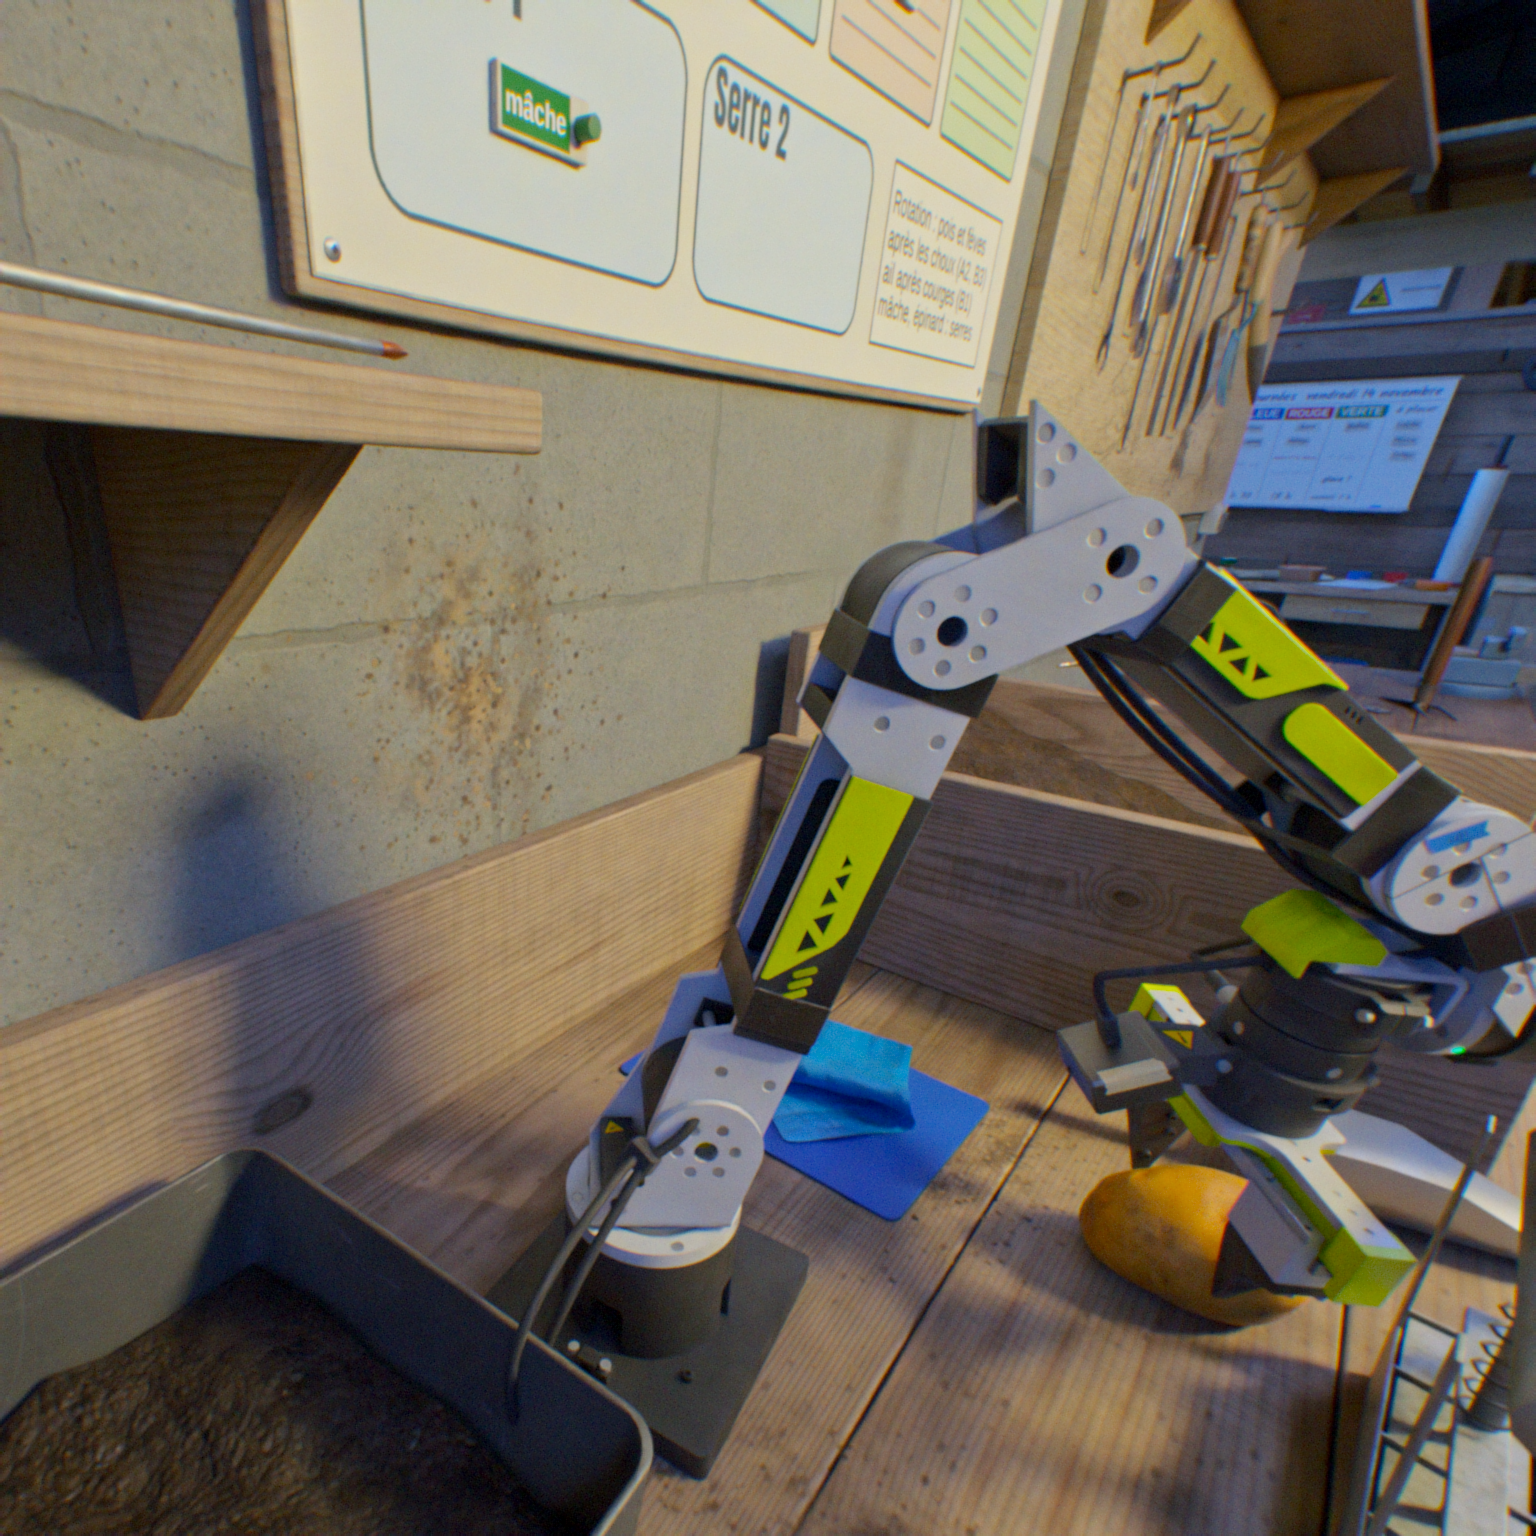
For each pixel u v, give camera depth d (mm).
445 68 490
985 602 364
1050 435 347
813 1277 568
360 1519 404
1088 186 1174
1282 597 4971
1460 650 2127
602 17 557
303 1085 581
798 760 908
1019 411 1214
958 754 1088
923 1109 716
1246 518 5011
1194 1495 469
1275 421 4813
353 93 457
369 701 573
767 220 722
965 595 363
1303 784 399
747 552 856
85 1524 398
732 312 719
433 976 644
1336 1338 558
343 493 523
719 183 670
